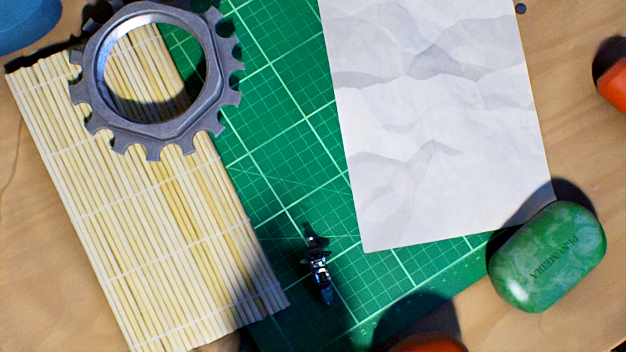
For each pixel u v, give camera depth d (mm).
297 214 614
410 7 637
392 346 606
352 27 632
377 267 610
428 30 635
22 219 617
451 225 614
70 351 604
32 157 623
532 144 624
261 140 621
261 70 628
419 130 623
